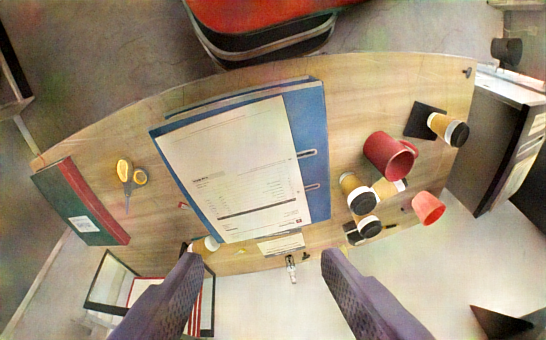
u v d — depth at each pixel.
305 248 0.634
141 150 0.345
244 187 0.342
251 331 0.506
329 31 0.414
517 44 0.745
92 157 0.325
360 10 0.830
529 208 0.483
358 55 0.311
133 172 0.357
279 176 0.340
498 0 0.608
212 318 0.509
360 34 0.914
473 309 0.352
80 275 0.664
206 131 0.272
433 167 0.524
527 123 0.271
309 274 0.665
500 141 0.367
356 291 0.074
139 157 0.353
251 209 0.376
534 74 0.720
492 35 0.887
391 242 0.700
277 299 0.599
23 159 0.683
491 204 0.478
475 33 0.892
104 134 0.306
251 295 0.622
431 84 0.360
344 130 0.399
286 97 0.268
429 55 0.318
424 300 0.467
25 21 0.365
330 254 0.112
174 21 0.732
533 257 0.359
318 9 0.214
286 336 0.481
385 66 0.328
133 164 0.359
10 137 0.569
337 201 0.522
